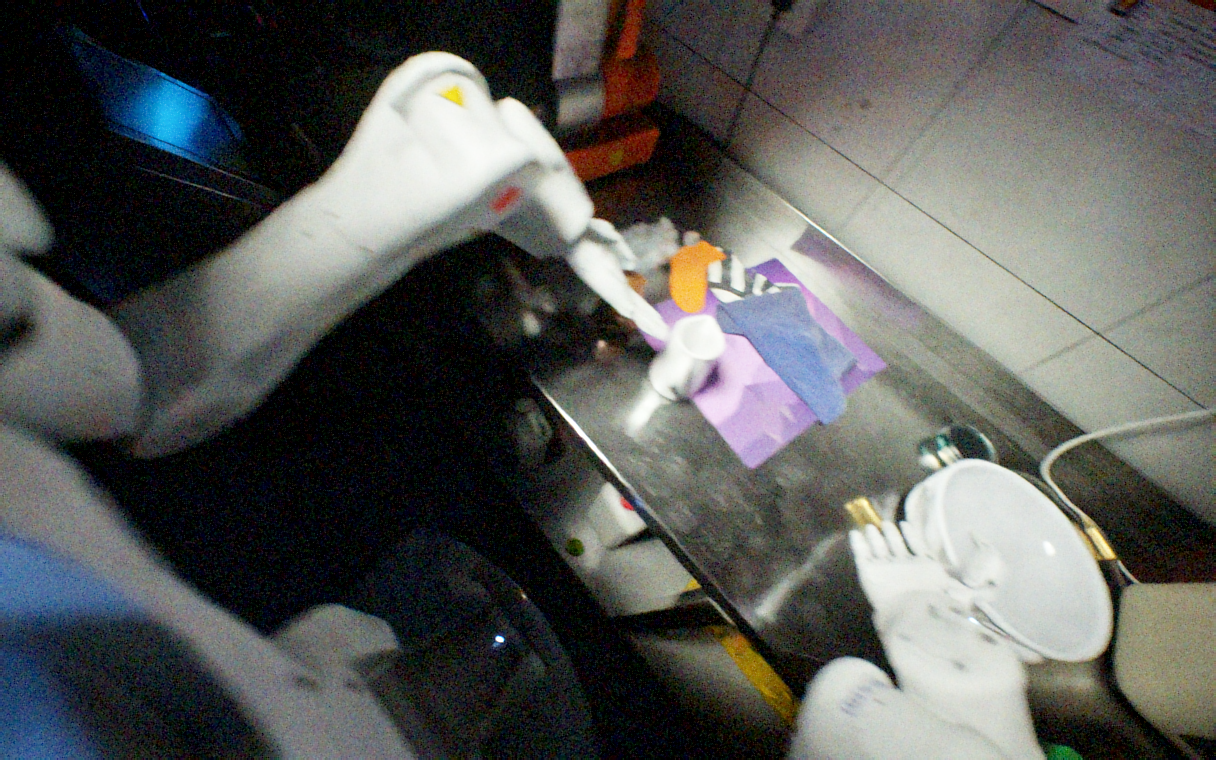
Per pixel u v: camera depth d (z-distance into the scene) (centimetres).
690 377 57.2
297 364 100.1
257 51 112.5
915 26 60.4
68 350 20.3
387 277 33.4
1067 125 55.0
